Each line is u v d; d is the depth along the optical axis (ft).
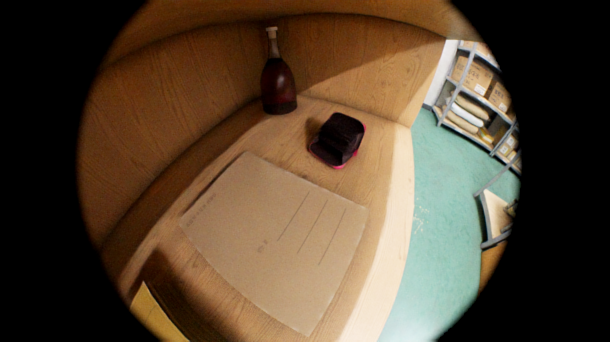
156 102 0.904
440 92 4.293
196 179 1.108
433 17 0.363
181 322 0.317
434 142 3.624
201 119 1.450
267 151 1.296
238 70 1.594
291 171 1.137
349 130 1.129
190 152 1.353
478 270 1.070
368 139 1.369
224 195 0.919
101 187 0.566
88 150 0.410
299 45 1.519
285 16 1.272
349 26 1.088
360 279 0.612
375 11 0.690
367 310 0.487
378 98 1.532
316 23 1.212
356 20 1.003
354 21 1.021
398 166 1.124
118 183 0.736
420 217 2.164
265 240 0.727
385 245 0.721
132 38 0.296
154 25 0.332
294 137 1.411
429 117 4.750
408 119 1.473
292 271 0.615
